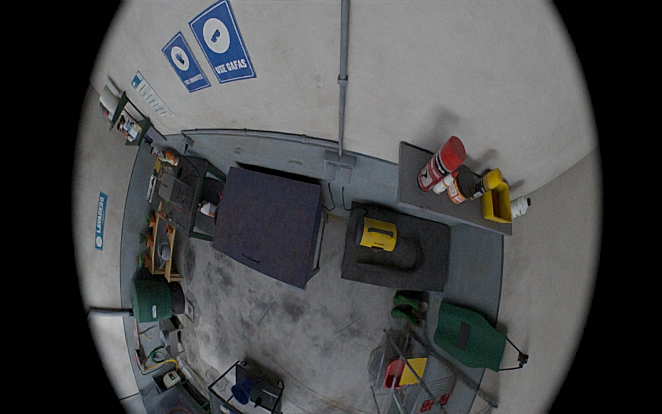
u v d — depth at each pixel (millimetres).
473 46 177
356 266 1178
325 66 366
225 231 950
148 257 1049
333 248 1850
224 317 1603
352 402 1384
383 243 1051
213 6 169
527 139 233
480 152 425
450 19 163
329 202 1498
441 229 1234
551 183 223
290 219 974
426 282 1138
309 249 936
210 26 216
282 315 1664
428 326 1268
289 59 355
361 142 632
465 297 875
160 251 1263
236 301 1671
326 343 1597
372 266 1134
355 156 730
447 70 264
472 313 711
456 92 300
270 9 225
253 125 654
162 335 1028
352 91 425
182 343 1372
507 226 473
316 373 1497
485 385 350
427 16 184
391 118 476
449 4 139
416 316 1411
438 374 844
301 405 1357
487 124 317
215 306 1627
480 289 734
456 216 487
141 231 979
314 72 388
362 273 1166
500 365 317
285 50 330
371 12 221
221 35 254
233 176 1040
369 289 1745
